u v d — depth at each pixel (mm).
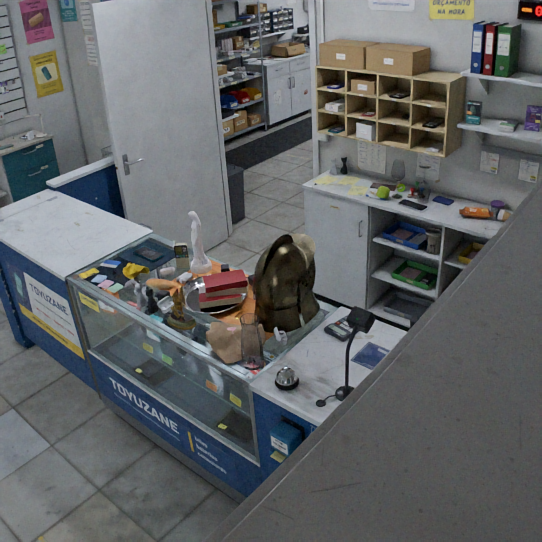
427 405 420
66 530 2381
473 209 2998
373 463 375
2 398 3186
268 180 5992
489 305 529
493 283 563
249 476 2225
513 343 476
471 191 3204
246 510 366
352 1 3195
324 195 3481
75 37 5178
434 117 3151
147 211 4045
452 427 398
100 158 5732
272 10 7465
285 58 7490
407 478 361
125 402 2770
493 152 2997
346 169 3661
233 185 4955
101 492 2582
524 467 358
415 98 2984
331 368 1954
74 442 2875
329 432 403
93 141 5693
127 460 2762
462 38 2865
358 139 3290
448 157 3214
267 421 1951
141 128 3800
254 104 7546
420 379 446
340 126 3487
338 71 3453
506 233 655
